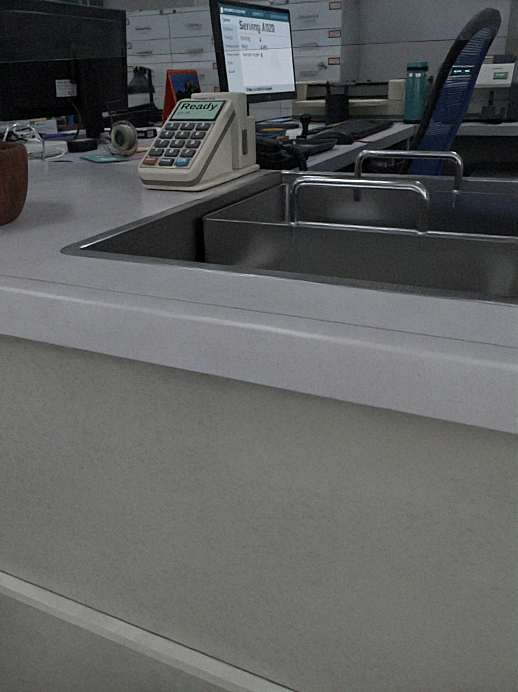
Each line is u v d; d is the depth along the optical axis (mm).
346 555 431
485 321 356
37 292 429
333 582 447
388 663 454
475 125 1884
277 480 432
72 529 564
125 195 783
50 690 680
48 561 603
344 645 467
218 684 534
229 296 409
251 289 421
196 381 429
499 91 1996
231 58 1707
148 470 487
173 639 562
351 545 426
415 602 420
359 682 476
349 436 391
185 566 514
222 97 874
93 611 598
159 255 655
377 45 4113
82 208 710
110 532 541
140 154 1374
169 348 394
